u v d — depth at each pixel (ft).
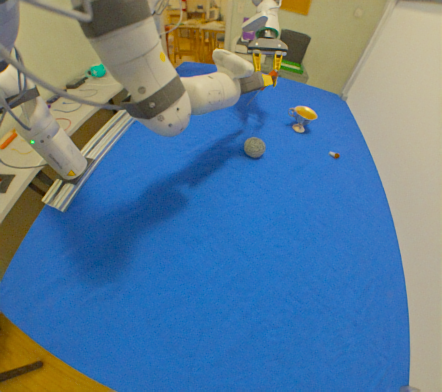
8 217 2.771
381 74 1.934
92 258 1.137
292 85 3.040
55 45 2.752
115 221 1.321
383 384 0.719
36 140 0.930
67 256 1.111
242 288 1.137
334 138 2.186
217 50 0.878
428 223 1.094
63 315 0.881
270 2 1.182
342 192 1.671
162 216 1.386
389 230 1.457
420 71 1.241
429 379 0.566
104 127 1.813
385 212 1.577
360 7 3.427
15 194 1.719
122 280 1.086
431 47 1.039
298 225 1.432
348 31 4.180
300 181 1.698
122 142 1.820
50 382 1.930
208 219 1.406
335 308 1.068
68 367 2.214
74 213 1.313
